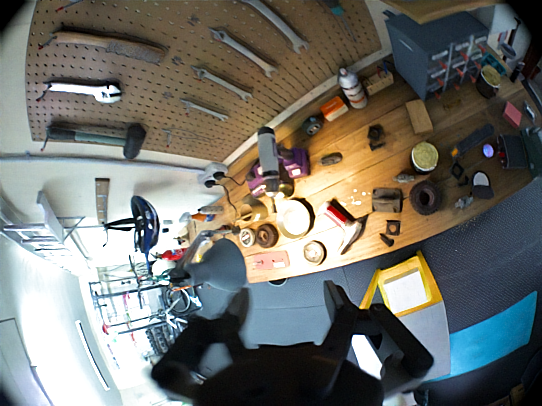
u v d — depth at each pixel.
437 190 0.351
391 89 0.434
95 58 0.166
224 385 0.053
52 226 0.446
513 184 0.183
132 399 1.982
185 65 0.300
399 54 0.302
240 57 0.327
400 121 0.434
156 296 4.545
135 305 3.945
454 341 0.681
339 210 0.591
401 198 0.456
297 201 0.660
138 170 0.637
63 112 0.217
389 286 0.971
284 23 0.243
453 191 0.343
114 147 0.460
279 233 0.753
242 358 0.065
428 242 0.983
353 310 0.093
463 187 0.319
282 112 0.605
